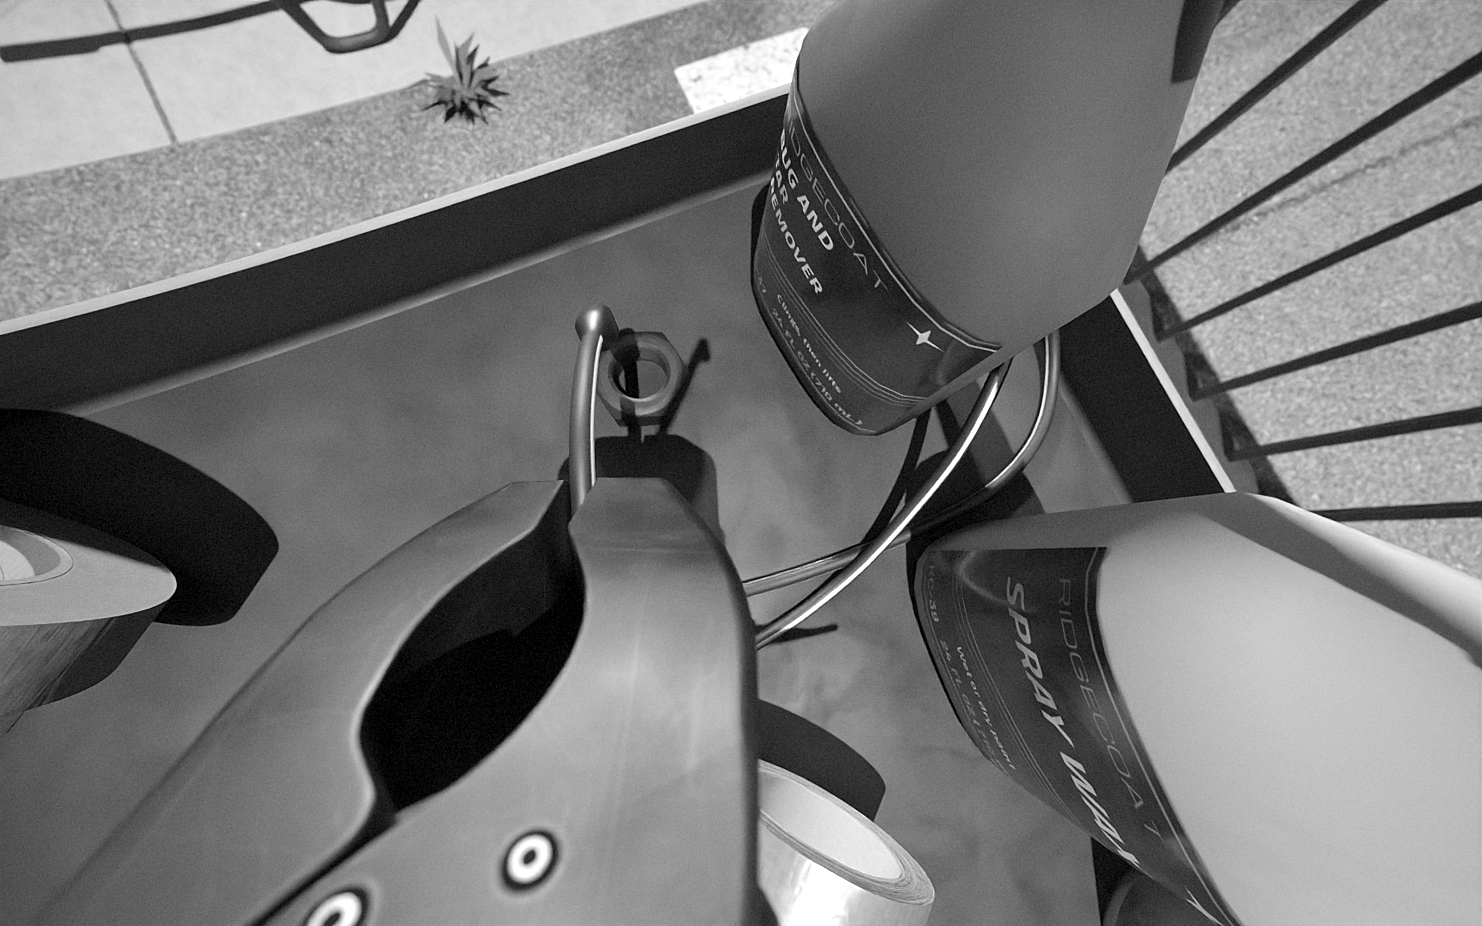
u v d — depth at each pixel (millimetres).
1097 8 93
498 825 61
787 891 161
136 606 183
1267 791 109
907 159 127
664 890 57
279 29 1136
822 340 213
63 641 163
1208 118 1323
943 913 234
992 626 184
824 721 242
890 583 255
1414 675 95
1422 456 1221
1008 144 111
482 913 55
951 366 164
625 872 58
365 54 1145
